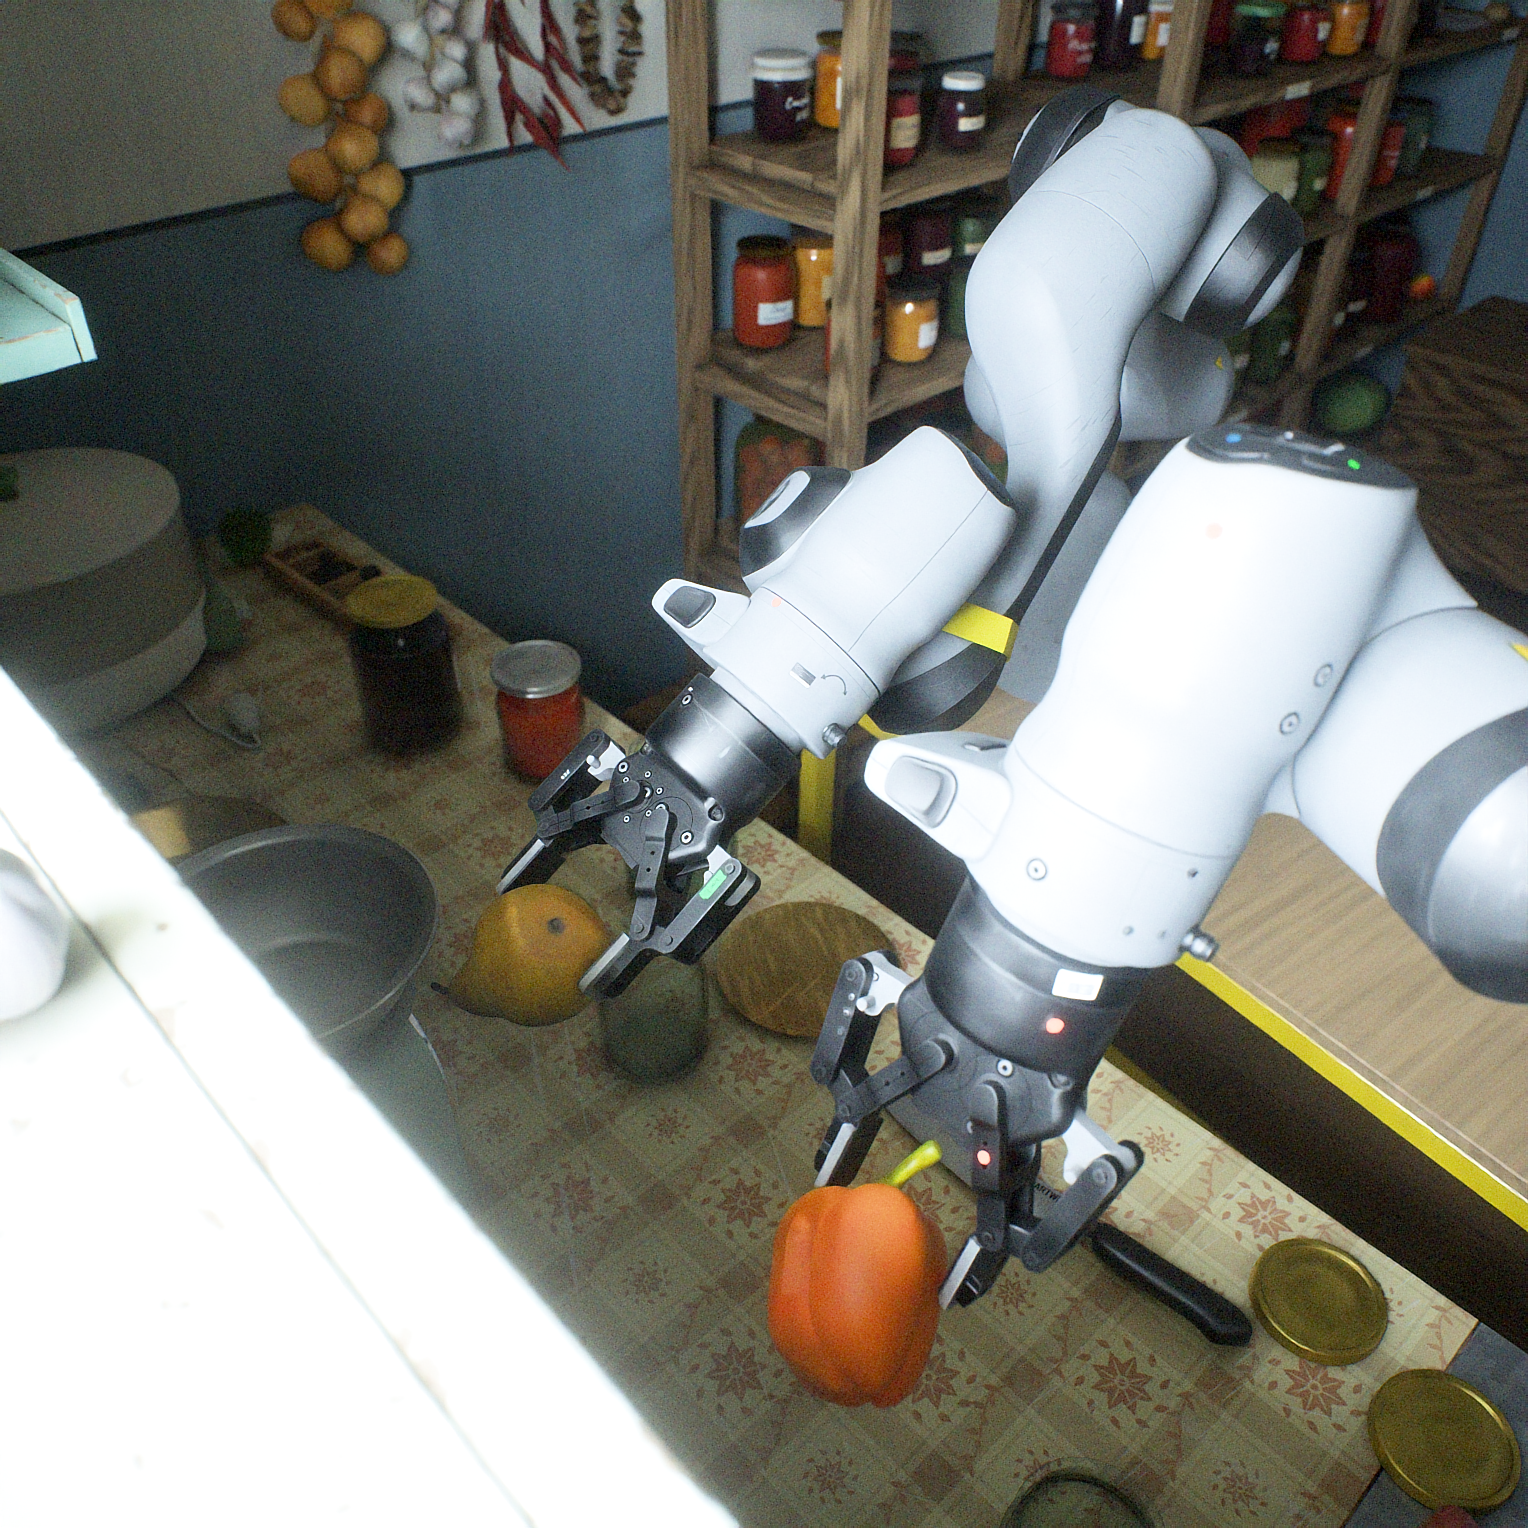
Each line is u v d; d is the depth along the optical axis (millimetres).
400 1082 873
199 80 1526
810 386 2055
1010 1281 913
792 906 1192
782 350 2165
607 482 2264
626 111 1946
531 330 2012
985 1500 798
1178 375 1165
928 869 2445
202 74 1525
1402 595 430
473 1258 285
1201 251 883
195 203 1588
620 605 2427
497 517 2135
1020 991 460
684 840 678
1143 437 1251
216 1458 251
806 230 2143
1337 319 3047
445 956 1152
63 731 1374
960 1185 973
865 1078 556
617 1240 936
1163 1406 844
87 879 378
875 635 671
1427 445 3184
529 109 1836
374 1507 245
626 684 2540
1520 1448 821
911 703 781
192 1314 274
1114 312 788
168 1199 296
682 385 2218
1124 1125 1016
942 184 1865
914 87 1821
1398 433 3224
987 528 676
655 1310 895
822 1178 557
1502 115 3178
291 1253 286
